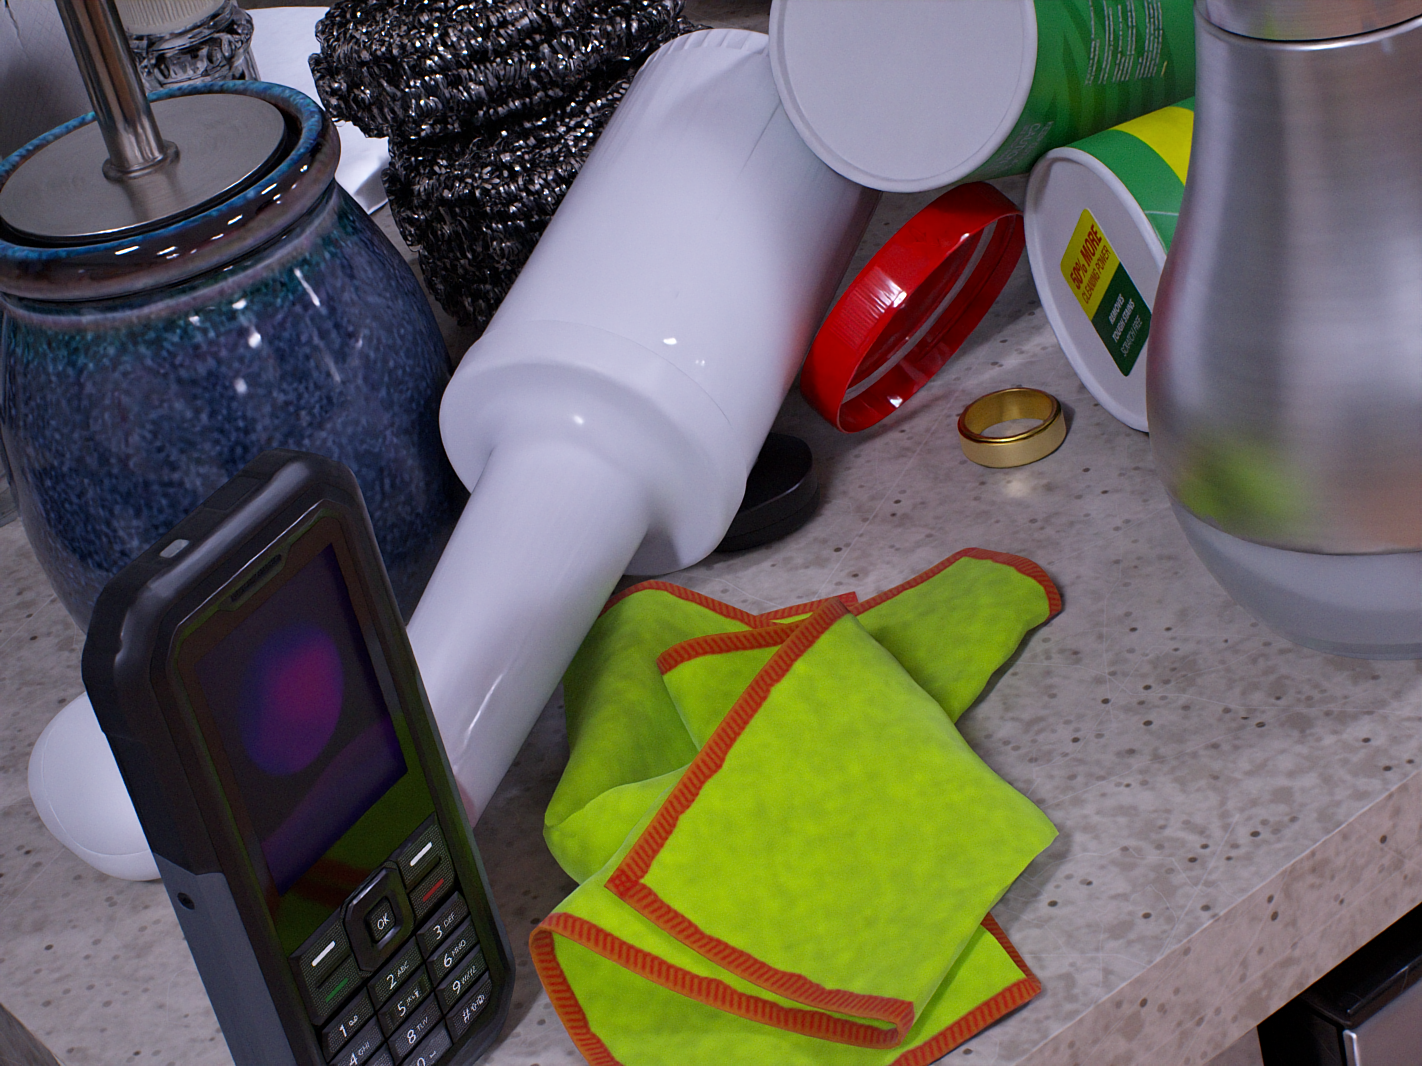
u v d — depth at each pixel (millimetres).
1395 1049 663
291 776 565
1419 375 618
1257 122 616
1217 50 617
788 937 614
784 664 650
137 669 531
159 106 749
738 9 1017
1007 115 705
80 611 744
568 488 692
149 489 709
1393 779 630
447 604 675
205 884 552
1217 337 636
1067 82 717
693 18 1019
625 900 617
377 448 722
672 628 700
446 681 662
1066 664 686
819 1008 601
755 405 718
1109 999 597
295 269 710
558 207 750
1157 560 711
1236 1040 623
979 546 731
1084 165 715
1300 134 611
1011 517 738
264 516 550
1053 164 734
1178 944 604
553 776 694
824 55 731
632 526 702
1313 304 620
